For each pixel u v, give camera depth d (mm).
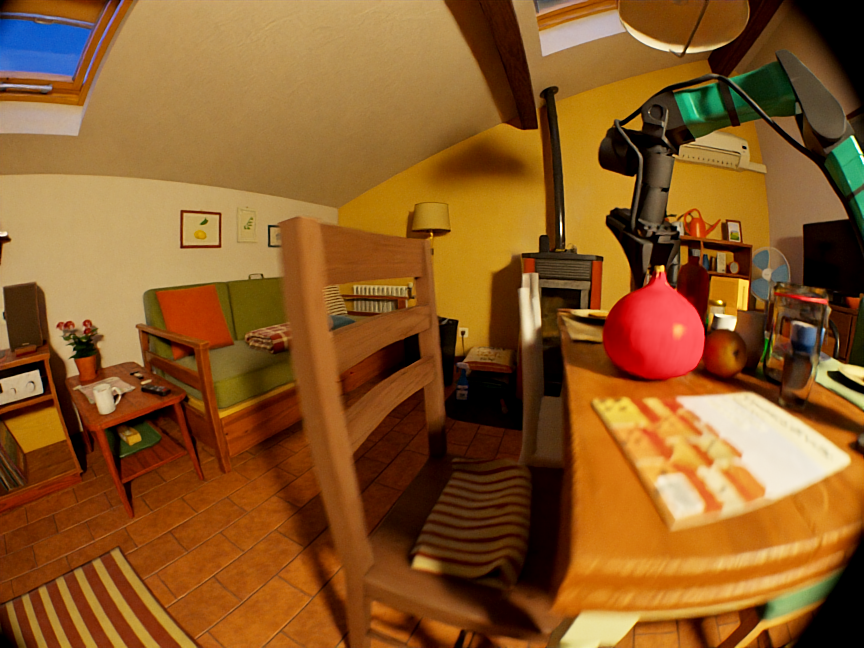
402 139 2278
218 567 701
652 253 405
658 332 304
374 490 1197
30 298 755
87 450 1090
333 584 720
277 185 2307
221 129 1409
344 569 383
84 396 880
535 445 692
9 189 650
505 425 1714
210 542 799
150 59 736
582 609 114
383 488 1211
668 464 173
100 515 725
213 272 2020
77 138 826
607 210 2134
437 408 687
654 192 337
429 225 2477
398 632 562
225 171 1815
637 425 239
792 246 1101
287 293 332
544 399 1002
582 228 2256
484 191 2571
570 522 154
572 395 335
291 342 340
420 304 661
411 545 440
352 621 417
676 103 253
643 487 162
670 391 308
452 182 2682
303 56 1145
